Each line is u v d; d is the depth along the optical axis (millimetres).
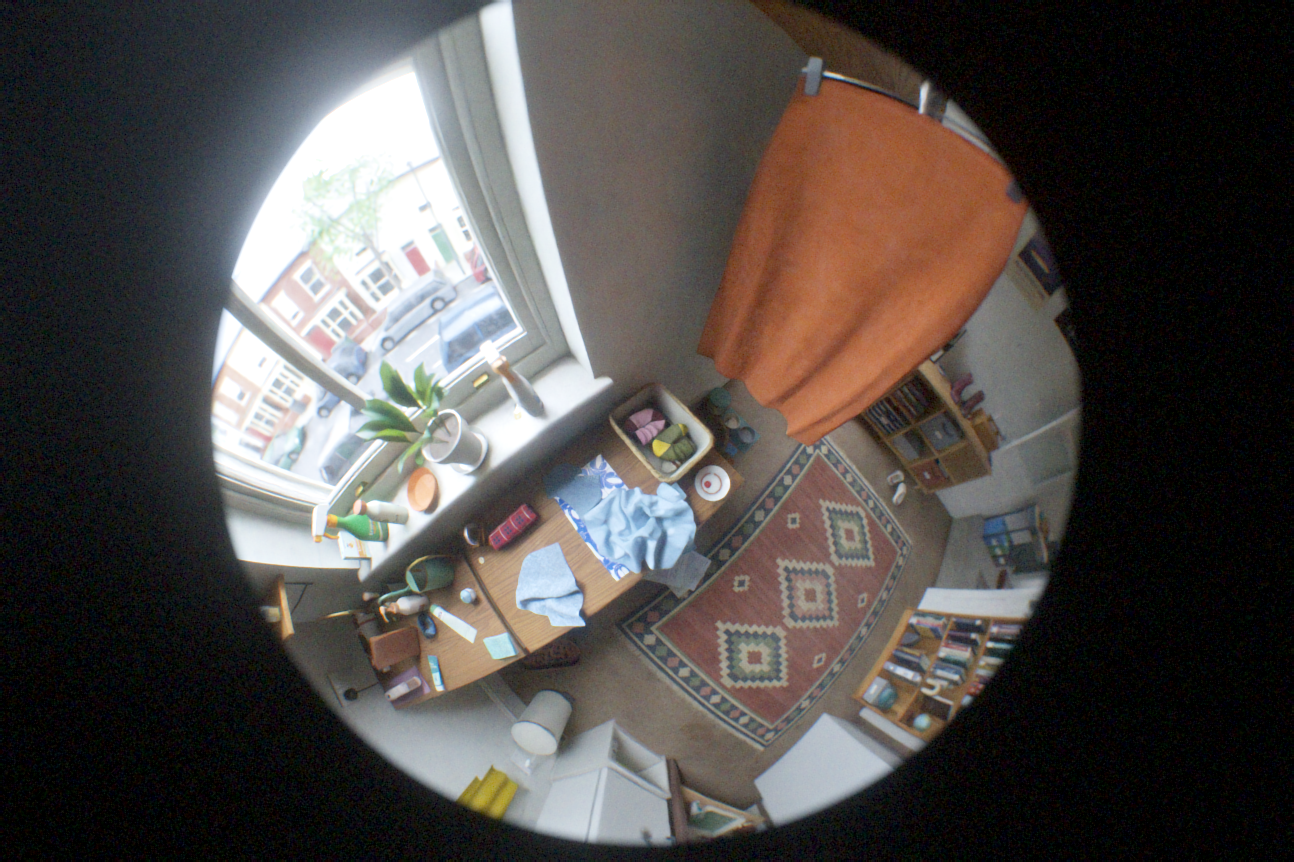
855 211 165
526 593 468
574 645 886
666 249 414
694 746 528
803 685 688
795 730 491
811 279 292
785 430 1555
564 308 423
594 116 145
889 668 509
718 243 495
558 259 294
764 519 1268
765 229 278
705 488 642
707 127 216
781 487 1358
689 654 892
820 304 296
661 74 116
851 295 247
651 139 205
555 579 514
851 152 113
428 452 375
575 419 665
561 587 490
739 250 343
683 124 199
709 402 1533
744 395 1687
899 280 178
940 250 107
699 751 500
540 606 469
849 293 247
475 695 498
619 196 265
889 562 1018
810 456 1454
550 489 633
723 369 588
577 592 499
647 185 272
